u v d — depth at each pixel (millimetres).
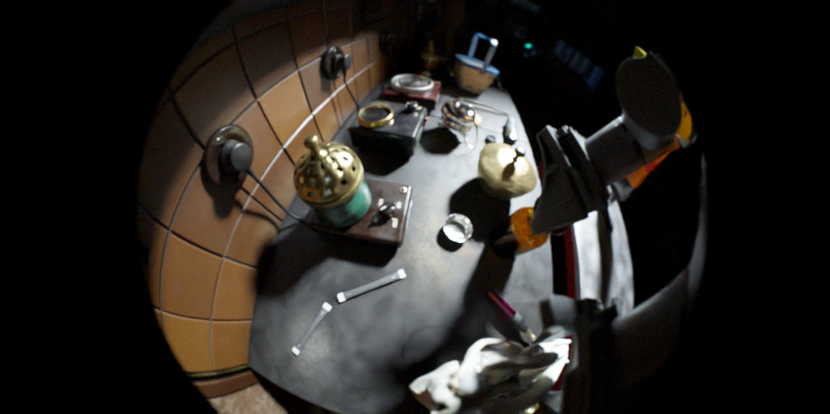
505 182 275
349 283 247
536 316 248
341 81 322
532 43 2902
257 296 205
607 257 290
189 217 80
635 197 2100
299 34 139
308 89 234
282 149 232
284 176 254
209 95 64
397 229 260
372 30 325
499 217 332
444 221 314
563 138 139
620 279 264
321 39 191
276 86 163
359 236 250
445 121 383
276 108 183
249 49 80
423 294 254
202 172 93
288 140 240
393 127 321
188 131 56
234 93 99
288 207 282
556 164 140
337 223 234
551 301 79
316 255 259
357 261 265
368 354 201
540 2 1568
